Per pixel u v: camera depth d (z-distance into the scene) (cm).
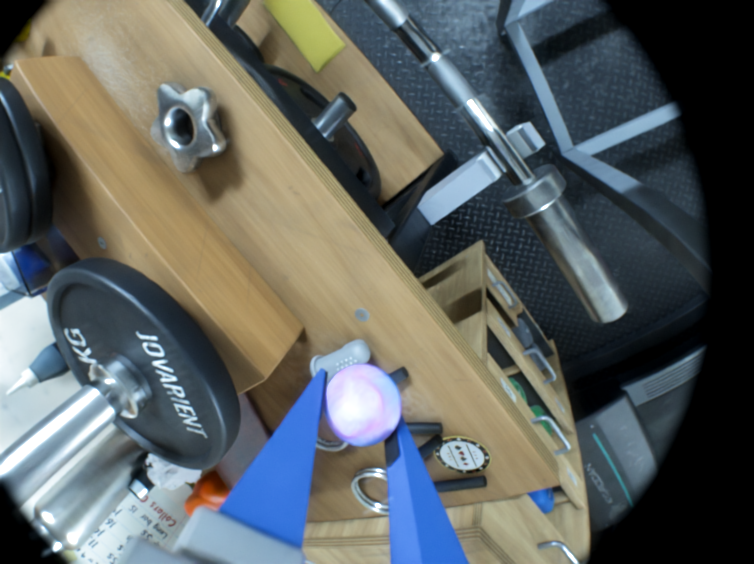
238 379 25.2
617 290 37.0
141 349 19.1
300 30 85.5
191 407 19.6
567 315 101.4
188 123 25.0
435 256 110.9
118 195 22.8
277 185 24.3
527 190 35.4
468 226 102.8
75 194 24.0
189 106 21.8
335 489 38.4
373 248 23.5
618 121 75.6
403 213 43.8
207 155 23.1
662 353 89.2
